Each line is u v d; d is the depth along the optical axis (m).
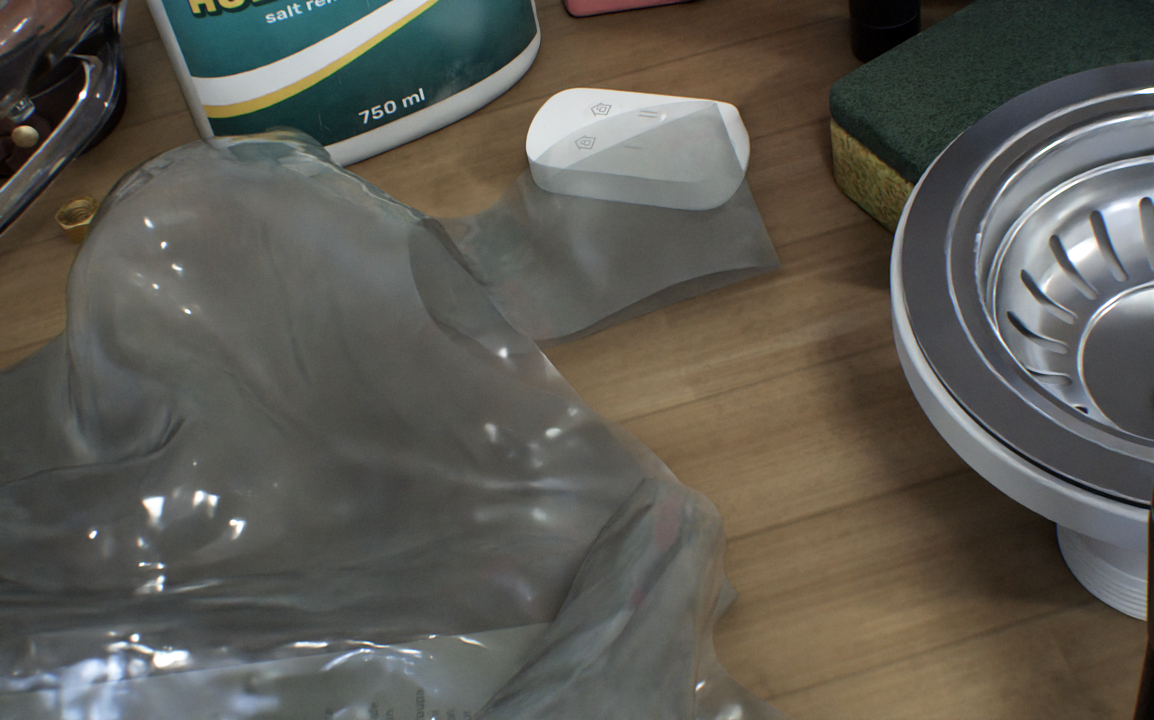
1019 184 0.335
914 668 0.358
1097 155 0.343
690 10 0.518
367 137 0.486
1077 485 0.282
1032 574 0.368
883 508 0.387
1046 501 0.287
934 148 0.415
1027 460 0.287
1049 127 0.338
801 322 0.428
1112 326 0.339
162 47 0.551
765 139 0.474
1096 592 0.360
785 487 0.395
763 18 0.510
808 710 0.356
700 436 0.409
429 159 0.491
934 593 0.370
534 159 0.467
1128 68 0.345
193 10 0.445
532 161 0.467
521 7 0.489
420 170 0.489
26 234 0.500
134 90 0.538
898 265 0.321
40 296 0.481
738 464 0.402
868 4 0.471
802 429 0.405
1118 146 0.343
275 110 0.471
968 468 0.390
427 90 0.483
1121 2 0.440
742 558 0.384
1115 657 0.351
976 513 0.381
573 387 0.426
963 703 0.351
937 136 0.417
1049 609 0.362
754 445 0.405
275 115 0.472
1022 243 0.338
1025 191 0.338
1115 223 0.347
